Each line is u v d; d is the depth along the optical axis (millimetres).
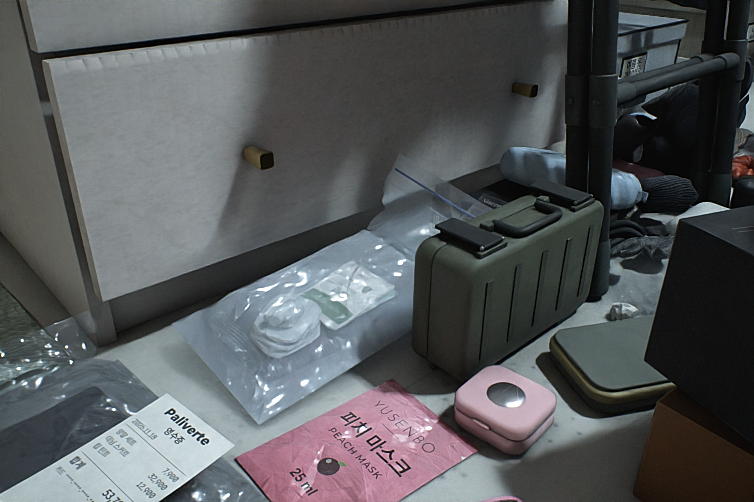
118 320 611
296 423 508
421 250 521
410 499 443
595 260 651
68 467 421
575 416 517
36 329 617
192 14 521
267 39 555
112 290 539
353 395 538
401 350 594
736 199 820
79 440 453
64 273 605
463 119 766
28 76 488
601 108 595
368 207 710
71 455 430
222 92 543
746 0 743
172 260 568
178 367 569
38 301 664
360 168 681
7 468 429
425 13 688
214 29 538
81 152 482
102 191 504
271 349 554
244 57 545
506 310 541
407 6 670
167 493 403
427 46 683
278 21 576
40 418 474
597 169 619
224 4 536
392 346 599
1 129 619
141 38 501
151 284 562
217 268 666
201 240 581
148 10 497
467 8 727
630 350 550
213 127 548
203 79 527
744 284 360
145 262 551
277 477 453
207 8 528
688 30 1440
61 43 464
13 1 457
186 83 518
